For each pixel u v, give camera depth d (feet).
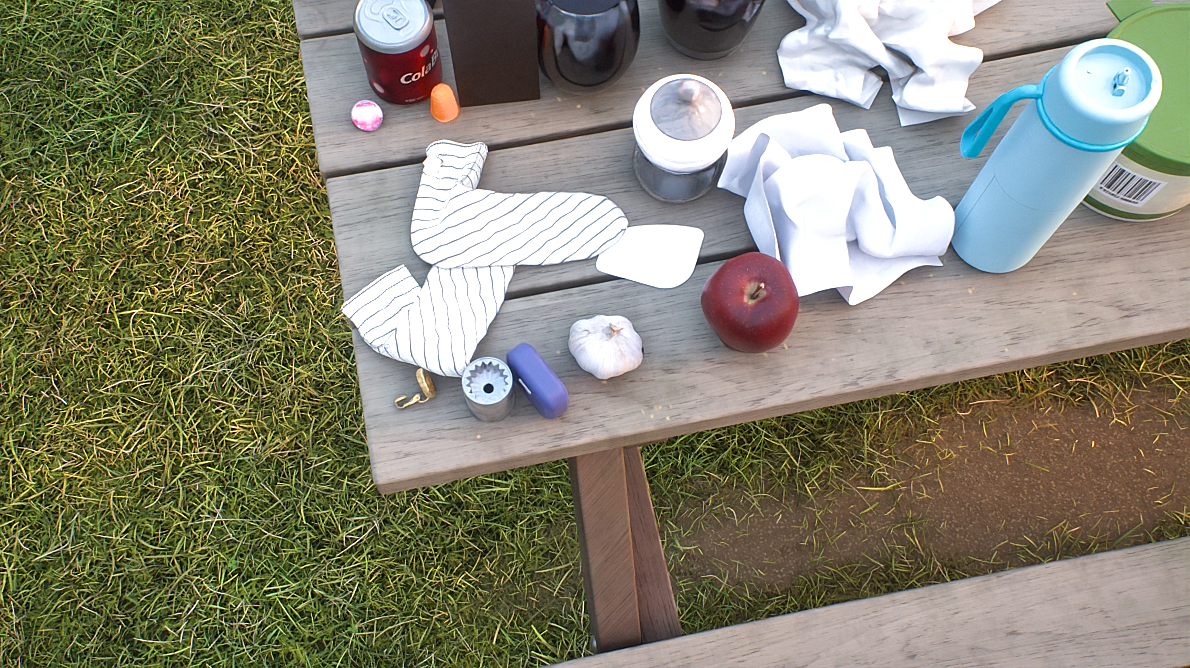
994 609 4.074
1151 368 5.953
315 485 5.617
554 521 5.604
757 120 3.605
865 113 3.621
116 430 5.720
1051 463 5.762
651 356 3.324
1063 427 5.828
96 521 5.563
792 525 5.621
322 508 5.604
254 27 6.514
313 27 3.686
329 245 6.094
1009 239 3.229
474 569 5.516
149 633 5.389
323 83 3.614
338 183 3.495
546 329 3.346
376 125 3.548
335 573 5.497
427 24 3.352
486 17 3.248
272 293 5.973
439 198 3.441
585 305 3.375
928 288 3.418
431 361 3.198
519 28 3.306
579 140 3.567
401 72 3.419
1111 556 4.150
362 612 5.411
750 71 3.666
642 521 4.287
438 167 3.441
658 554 4.245
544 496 5.646
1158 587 4.117
